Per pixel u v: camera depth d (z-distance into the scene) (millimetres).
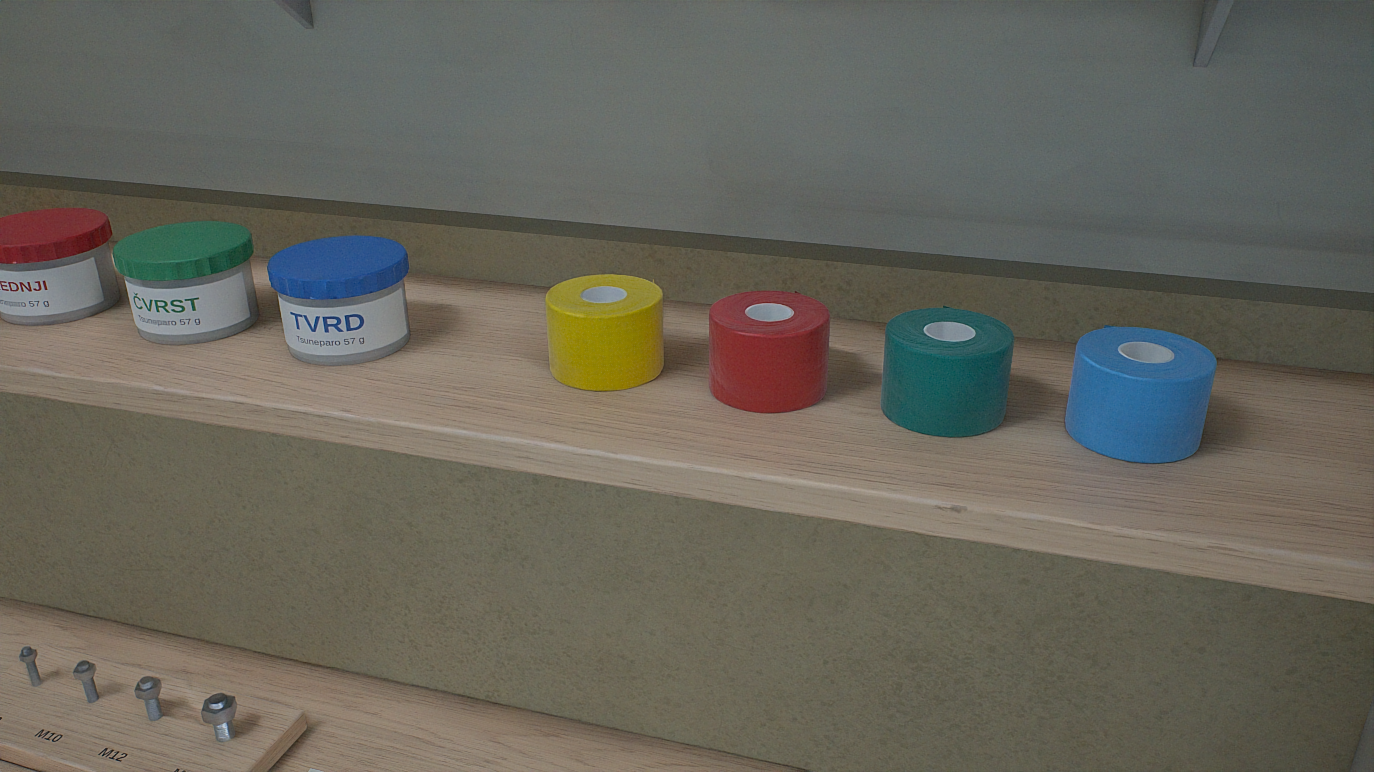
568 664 1021
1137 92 687
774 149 768
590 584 975
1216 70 670
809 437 645
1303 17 646
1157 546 557
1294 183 683
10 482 1143
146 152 924
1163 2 663
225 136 895
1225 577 553
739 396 672
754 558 913
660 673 993
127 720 1012
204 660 1125
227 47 861
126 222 960
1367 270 691
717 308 687
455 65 812
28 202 982
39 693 1045
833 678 939
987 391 635
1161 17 667
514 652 1035
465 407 682
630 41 767
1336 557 535
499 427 659
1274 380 706
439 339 774
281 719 1011
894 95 730
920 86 723
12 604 1209
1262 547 543
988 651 884
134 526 1116
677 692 996
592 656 1008
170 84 890
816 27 727
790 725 974
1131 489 591
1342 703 814
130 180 941
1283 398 683
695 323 795
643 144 795
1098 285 742
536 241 851
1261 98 669
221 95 880
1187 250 717
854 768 973
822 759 979
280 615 1107
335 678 1099
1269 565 544
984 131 723
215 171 912
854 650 921
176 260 741
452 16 797
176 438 1048
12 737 994
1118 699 867
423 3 799
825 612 914
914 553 867
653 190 807
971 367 624
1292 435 642
